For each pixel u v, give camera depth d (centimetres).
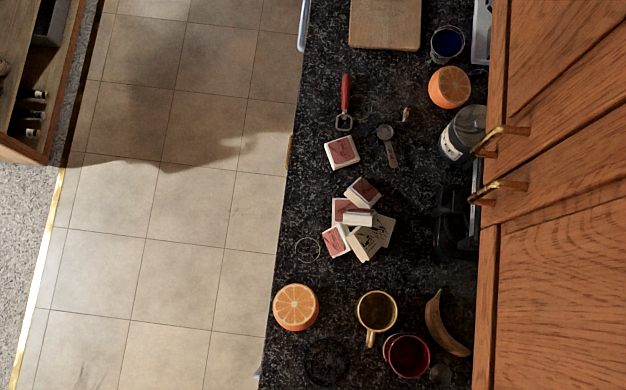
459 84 117.8
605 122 41.1
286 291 109.0
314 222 117.5
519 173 57.6
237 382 197.0
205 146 216.4
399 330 112.7
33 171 214.1
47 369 197.9
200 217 210.1
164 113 219.4
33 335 200.4
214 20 228.4
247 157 215.4
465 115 108.4
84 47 225.8
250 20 228.5
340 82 124.6
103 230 209.0
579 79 46.3
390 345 102.3
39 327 201.1
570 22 49.9
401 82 124.6
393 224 114.5
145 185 212.9
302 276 115.0
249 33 227.2
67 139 216.7
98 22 227.9
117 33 227.1
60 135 217.4
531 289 51.4
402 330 112.7
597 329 39.1
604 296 38.7
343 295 114.2
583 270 42.1
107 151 215.9
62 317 201.9
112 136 217.2
